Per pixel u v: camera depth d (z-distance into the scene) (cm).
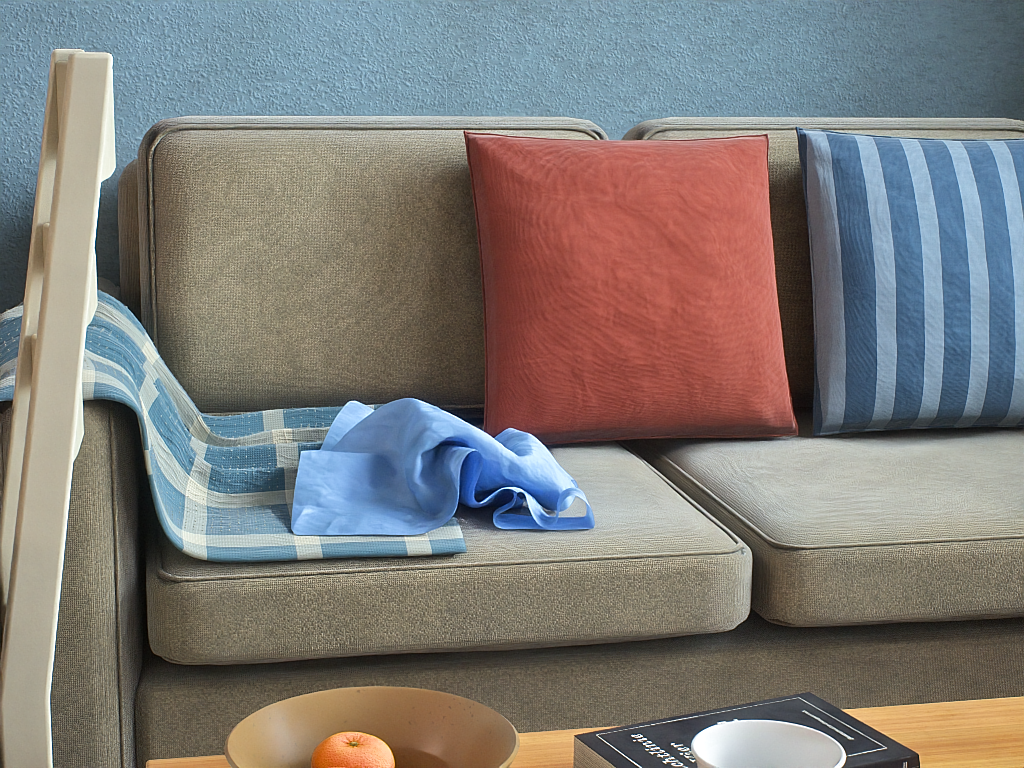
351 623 169.6
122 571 167.6
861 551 180.1
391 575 169.9
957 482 200.2
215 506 179.6
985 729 128.1
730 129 230.3
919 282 216.8
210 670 174.3
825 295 219.5
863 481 199.0
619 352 207.9
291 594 167.8
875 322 216.4
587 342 207.7
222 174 213.9
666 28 251.9
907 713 131.0
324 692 116.7
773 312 216.1
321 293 217.5
